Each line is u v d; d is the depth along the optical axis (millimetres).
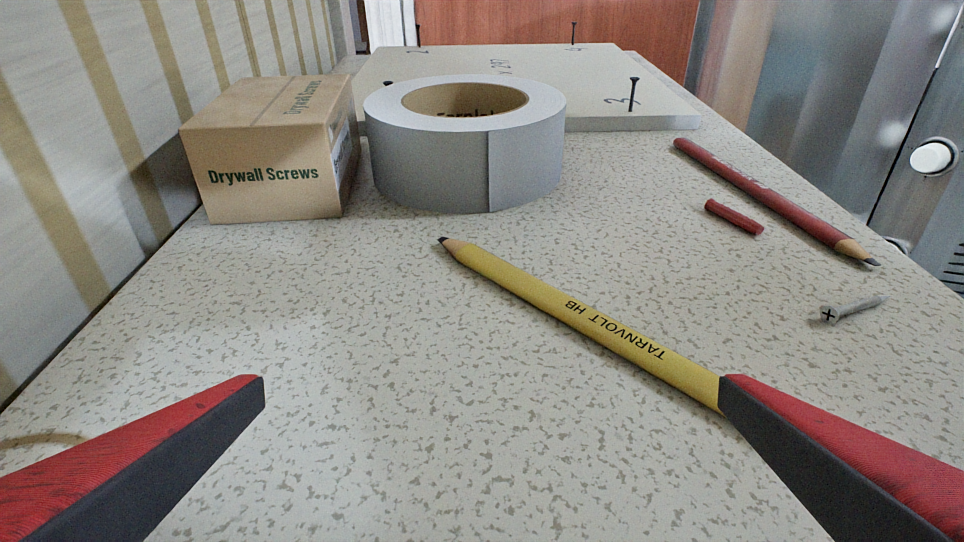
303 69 572
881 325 211
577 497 148
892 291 230
